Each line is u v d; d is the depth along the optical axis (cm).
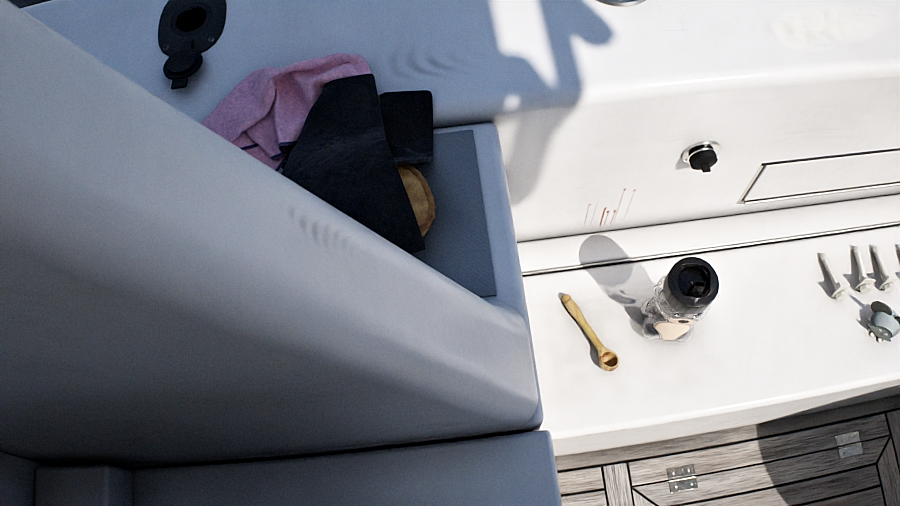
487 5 85.7
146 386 38.9
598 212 108.3
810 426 144.3
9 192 19.7
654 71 80.4
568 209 106.1
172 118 27.6
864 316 105.2
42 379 35.8
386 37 84.5
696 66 80.4
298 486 65.8
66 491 60.7
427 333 46.0
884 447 141.1
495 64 81.9
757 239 111.8
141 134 25.1
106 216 23.0
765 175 102.5
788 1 84.1
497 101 80.2
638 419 101.5
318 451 67.9
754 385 102.2
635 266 111.2
